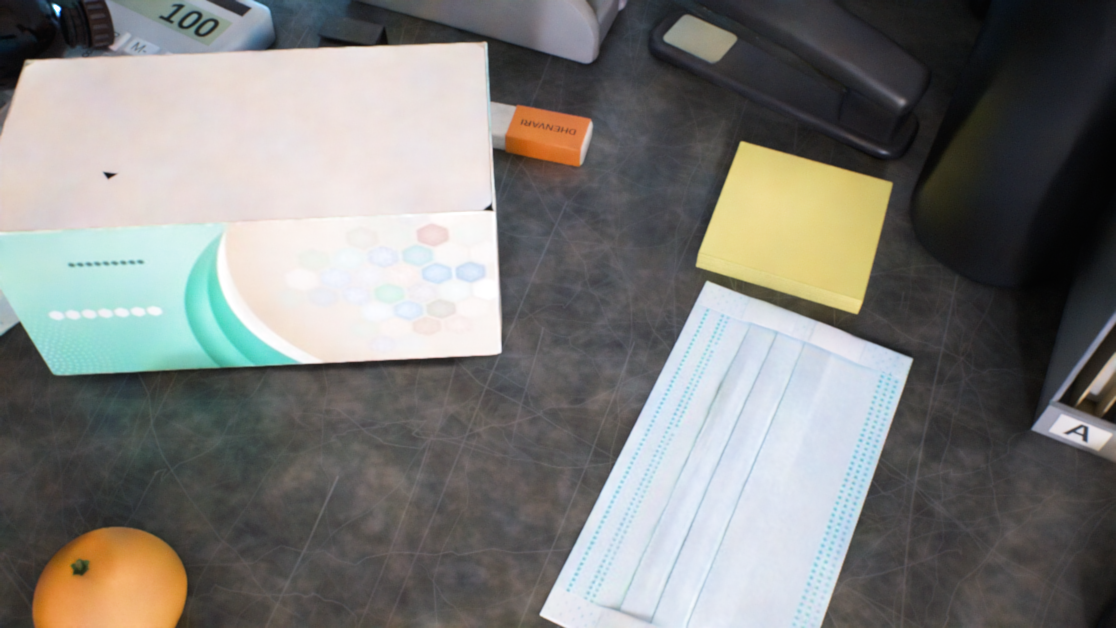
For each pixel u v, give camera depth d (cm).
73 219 39.7
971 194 47.2
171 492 44.1
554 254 51.4
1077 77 40.4
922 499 44.5
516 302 49.8
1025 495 44.6
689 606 41.5
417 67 44.9
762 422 46.1
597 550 42.9
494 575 42.3
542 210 53.0
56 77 44.3
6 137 42.2
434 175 41.3
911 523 43.8
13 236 39.4
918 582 42.4
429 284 43.3
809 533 43.4
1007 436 46.2
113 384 46.9
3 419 45.8
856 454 45.5
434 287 43.5
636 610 41.4
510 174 54.3
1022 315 49.9
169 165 41.4
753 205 52.0
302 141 42.3
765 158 53.8
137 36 57.2
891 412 46.7
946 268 51.4
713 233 51.0
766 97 56.7
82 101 43.5
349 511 43.7
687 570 42.2
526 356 48.1
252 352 46.1
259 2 61.5
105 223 39.6
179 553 42.6
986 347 48.8
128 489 44.1
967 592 42.2
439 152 42.0
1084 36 39.1
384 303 44.1
